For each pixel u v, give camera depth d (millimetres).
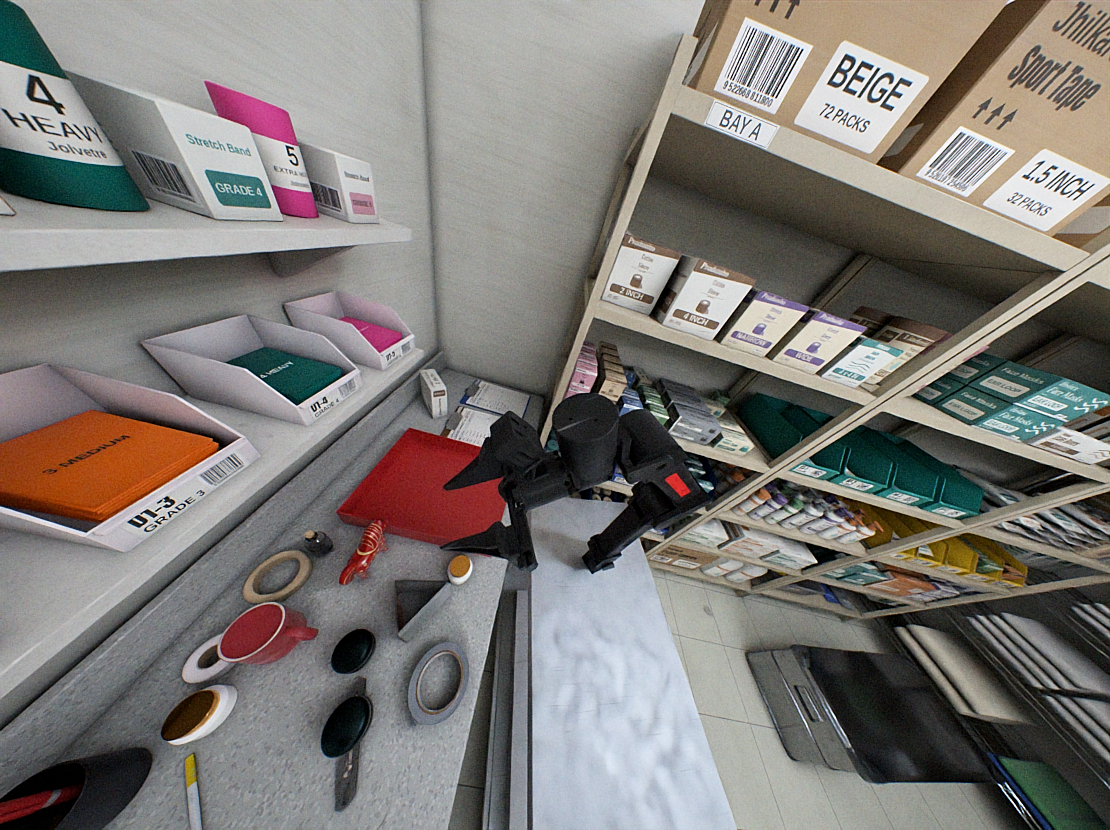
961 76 387
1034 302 487
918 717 1141
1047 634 1239
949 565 1179
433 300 1069
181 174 227
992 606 1522
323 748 364
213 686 399
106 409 319
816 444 781
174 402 291
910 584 1349
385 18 537
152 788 343
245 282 429
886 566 1380
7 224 152
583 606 627
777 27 363
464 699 476
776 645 1537
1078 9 326
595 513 844
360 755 403
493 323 1125
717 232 822
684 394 964
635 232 849
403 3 568
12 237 149
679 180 702
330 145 500
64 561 235
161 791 343
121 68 272
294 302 506
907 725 1106
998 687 1351
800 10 352
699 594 1650
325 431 424
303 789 370
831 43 365
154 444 288
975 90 373
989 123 391
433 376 973
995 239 439
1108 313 574
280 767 378
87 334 297
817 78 385
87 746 353
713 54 384
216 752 374
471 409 1099
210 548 490
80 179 187
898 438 1147
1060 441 698
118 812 323
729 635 1509
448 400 1112
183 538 272
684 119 397
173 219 223
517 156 765
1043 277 474
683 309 598
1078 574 1325
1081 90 364
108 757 319
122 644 373
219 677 423
